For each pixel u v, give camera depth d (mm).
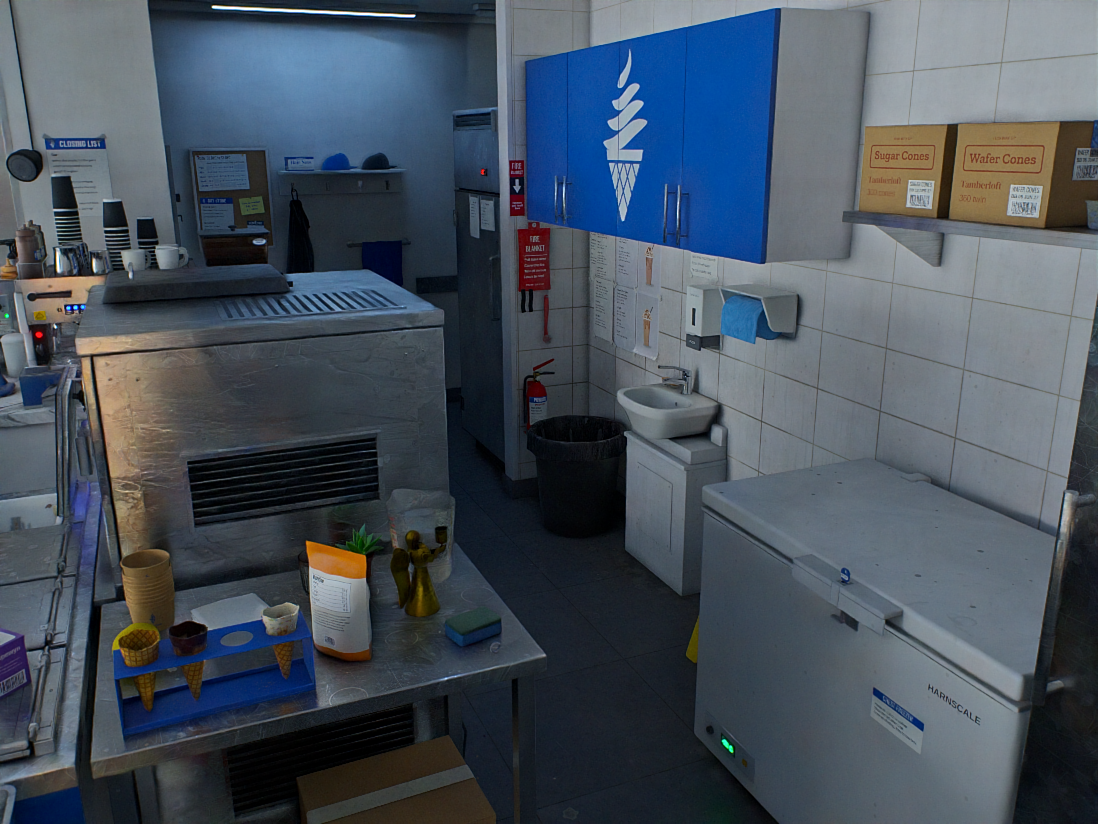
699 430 3769
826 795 2264
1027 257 2342
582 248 4662
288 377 1987
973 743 1808
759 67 2706
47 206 3613
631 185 3494
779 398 3360
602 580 3960
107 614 1879
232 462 1973
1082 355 2233
